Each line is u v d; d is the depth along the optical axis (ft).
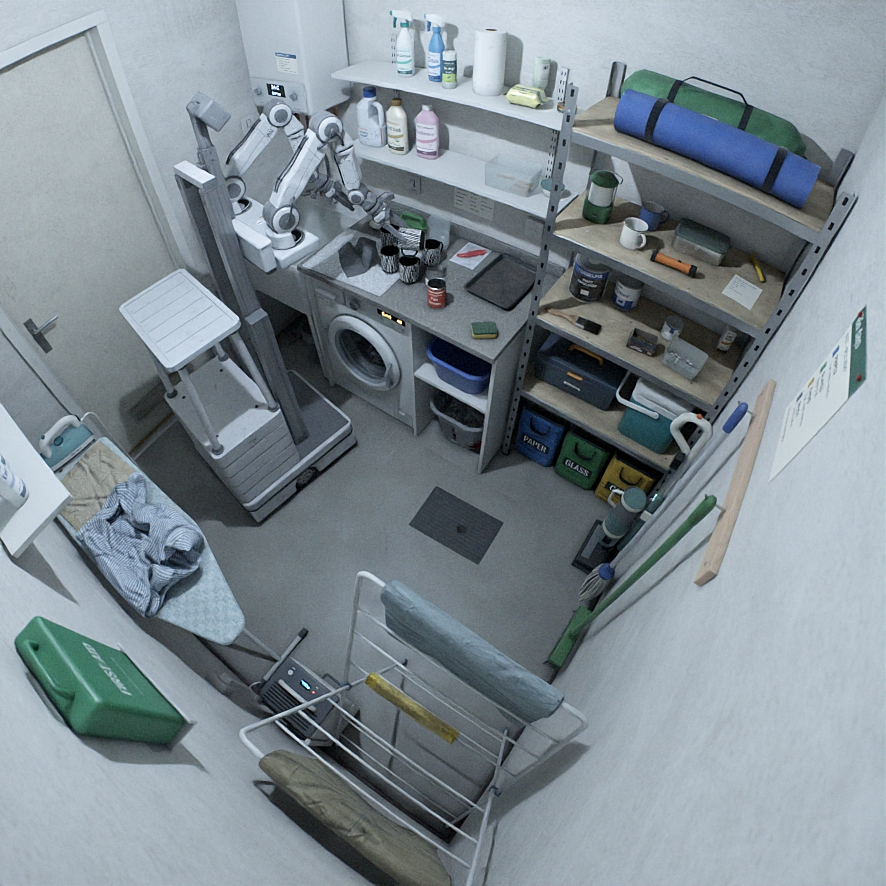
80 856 1.030
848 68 3.123
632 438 6.844
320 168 8.268
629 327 6.072
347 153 4.961
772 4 3.141
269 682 5.366
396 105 5.849
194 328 5.386
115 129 5.618
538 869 2.260
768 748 1.209
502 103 4.962
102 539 4.604
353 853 2.877
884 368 1.682
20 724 1.375
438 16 4.702
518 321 6.552
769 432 3.068
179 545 4.468
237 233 5.146
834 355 2.372
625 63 4.394
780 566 1.878
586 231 5.122
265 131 5.253
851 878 0.625
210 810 2.025
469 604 7.449
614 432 6.945
